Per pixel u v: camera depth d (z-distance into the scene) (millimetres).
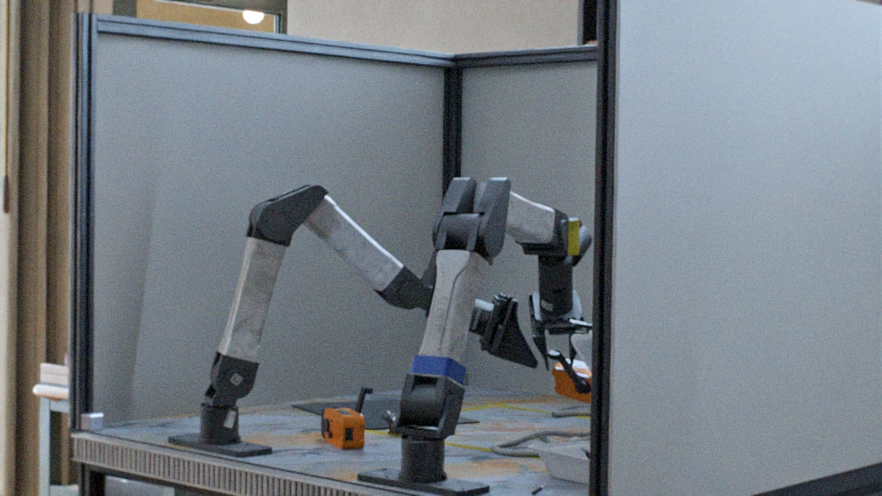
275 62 3063
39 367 5129
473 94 3409
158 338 2874
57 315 5198
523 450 2501
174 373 2904
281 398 3104
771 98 2206
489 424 2854
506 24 4200
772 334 2229
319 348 3177
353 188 3233
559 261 2555
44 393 3920
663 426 2032
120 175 2799
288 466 2384
